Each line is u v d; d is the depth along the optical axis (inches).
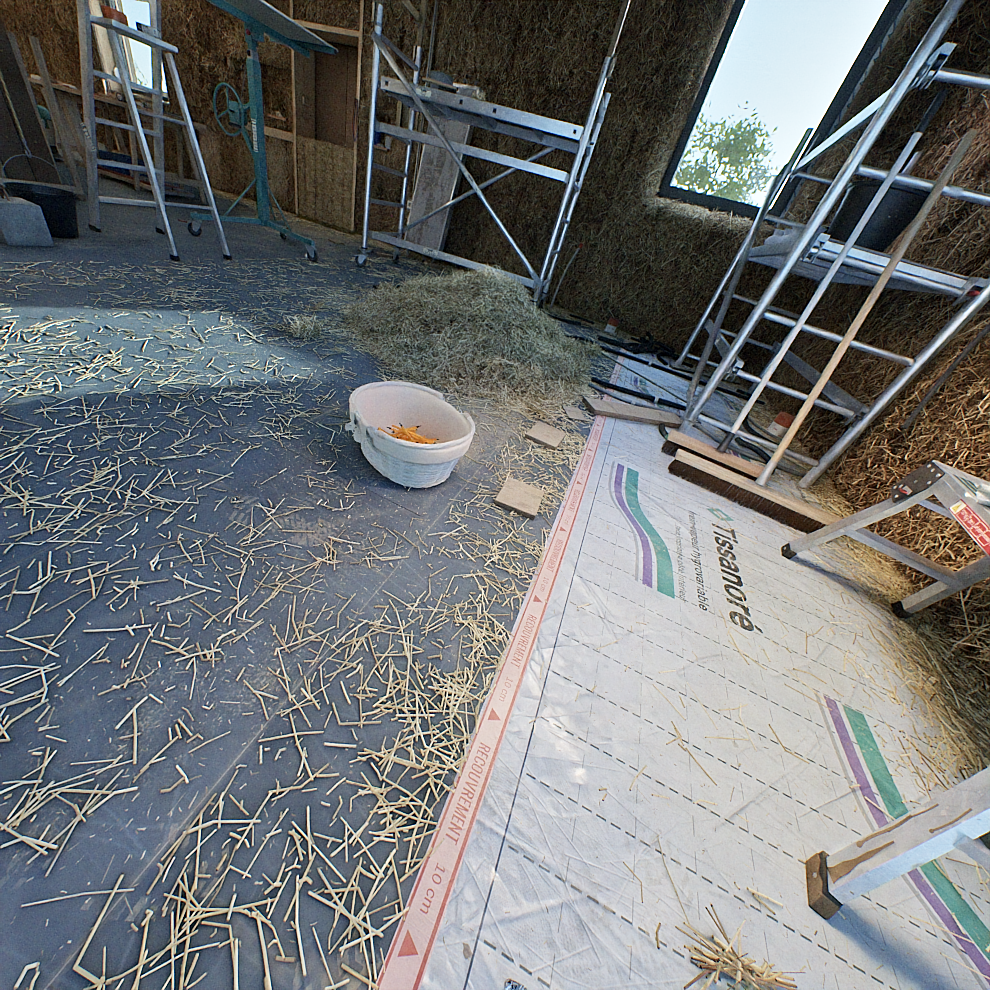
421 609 32.30
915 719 35.04
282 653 26.70
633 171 132.48
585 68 128.10
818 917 21.79
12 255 72.63
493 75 145.04
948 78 45.58
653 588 41.01
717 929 20.38
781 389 68.01
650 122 124.52
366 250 136.38
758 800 26.24
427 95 109.30
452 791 22.54
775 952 20.16
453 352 72.63
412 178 179.16
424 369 71.55
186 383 51.09
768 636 39.15
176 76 85.04
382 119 179.03
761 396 124.78
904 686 38.09
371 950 17.12
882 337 78.94
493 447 56.97
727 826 24.52
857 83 101.83
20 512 30.18
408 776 22.80
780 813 25.88
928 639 44.59
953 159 48.32
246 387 53.93
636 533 48.17
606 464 61.29
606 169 136.26
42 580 26.33
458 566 37.07
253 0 91.88
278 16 98.33
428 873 19.55
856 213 61.11
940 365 60.05
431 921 18.22
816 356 101.70
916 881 24.39
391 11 151.75
